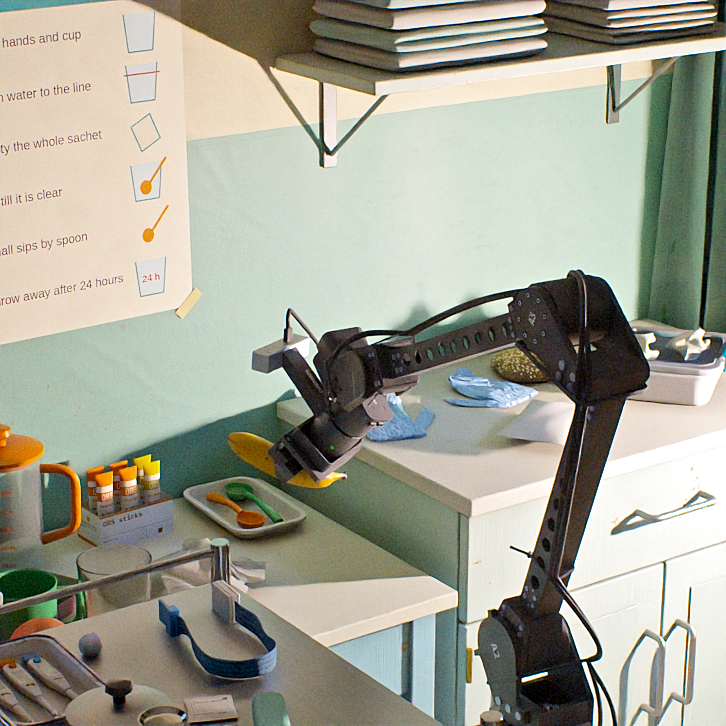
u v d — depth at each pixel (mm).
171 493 2794
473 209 2973
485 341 2067
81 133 2552
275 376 2843
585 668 2728
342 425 2359
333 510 2790
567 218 3089
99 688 1835
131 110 2585
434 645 2529
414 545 2635
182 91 2622
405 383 2266
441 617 2615
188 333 2736
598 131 3076
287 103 2725
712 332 2949
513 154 2988
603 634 2731
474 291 3019
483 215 2987
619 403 1918
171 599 2201
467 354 2103
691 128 3184
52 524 2693
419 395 2880
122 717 1771
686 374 2792
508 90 2948
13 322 2571
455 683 2621
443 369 2992
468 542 2536
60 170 2549
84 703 1799
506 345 2044
